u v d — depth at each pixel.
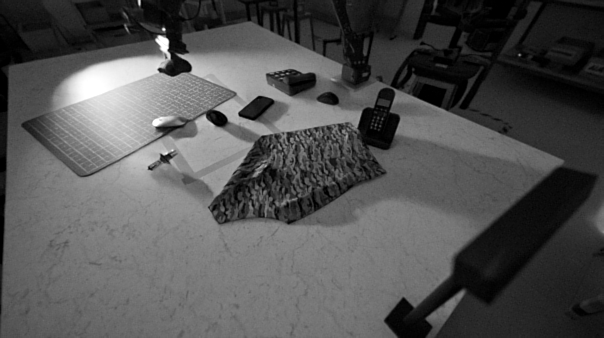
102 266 0.536
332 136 0.848
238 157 0.774
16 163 0.757
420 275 0.519
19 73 1.169
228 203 0.645
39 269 0.534
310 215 0.620
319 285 0.503
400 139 0.838
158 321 0.463
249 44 1.481
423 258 0.544
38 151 0.794
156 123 0.874
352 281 0.509
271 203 0.644
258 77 1.175
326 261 0.537
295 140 0.832
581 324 1.139
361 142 0.809
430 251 0.556
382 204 0.645
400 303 0.471
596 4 1.964
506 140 0.832
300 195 0.663
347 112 0.959
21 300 0.493
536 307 1.183
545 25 2.656
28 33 3.133
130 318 0.468
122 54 1.343
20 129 0.873
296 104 1.002
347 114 0.949
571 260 1.342
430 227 0.598
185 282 0.510
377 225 0.601
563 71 2.322
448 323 1.130
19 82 1.108
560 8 2.530
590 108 2.362
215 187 0.687
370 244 0.566
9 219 0.621
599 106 2.385
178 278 0.515
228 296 0.490
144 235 0.585
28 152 0.791
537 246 0.194
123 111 0.952
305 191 0.672
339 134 0.856
